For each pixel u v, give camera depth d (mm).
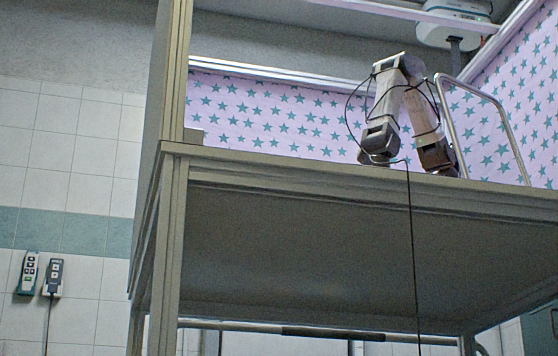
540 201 1521
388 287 2125
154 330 1214
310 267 1961
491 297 2210
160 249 1272
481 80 2654
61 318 3200
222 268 1978
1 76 3589
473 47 3814
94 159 3537
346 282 2084
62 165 3484
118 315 3267
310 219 1642
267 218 1639
